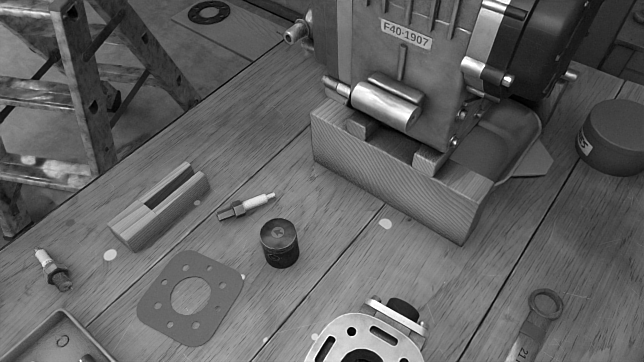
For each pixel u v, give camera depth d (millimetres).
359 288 504
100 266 530
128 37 1336
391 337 398
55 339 475
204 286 511
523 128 604
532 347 453
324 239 543
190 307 496
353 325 401
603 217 549
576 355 453
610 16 739
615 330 467
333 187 589
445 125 431
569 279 502
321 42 483
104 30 1224
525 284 500
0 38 2331
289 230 498
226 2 2437
